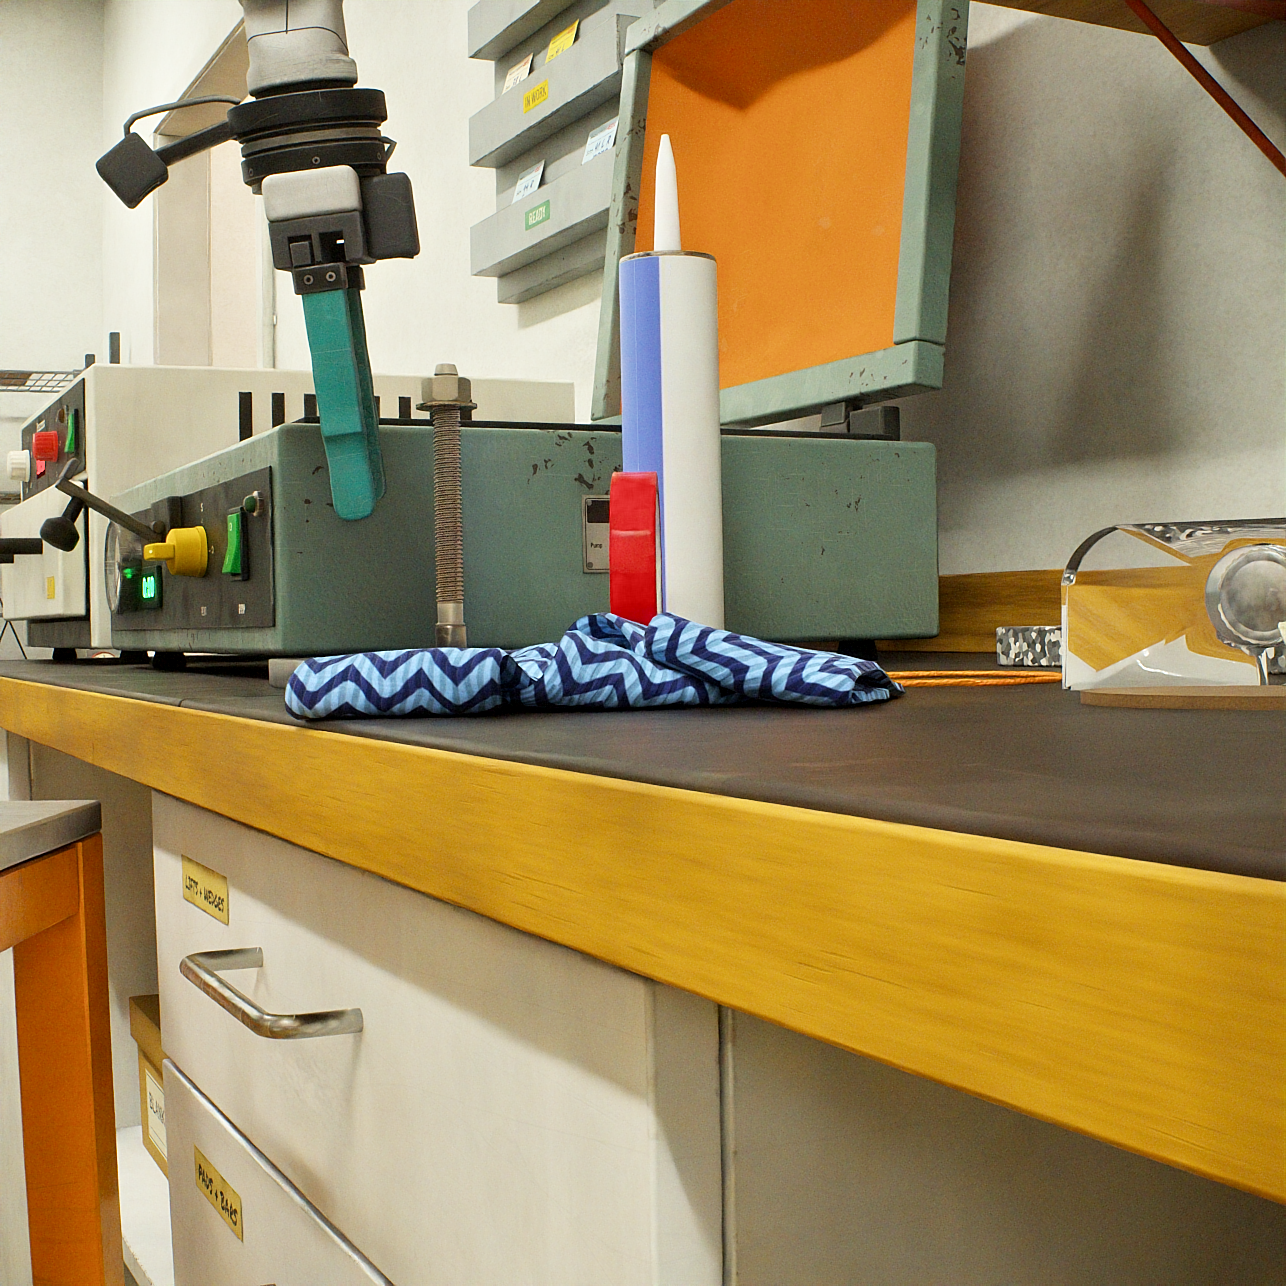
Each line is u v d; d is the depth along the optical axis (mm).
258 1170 716
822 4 1424
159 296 4204
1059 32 1296
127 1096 1473
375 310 2730
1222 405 1165
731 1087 400
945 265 1181
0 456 4771
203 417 1588
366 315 2770
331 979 611
